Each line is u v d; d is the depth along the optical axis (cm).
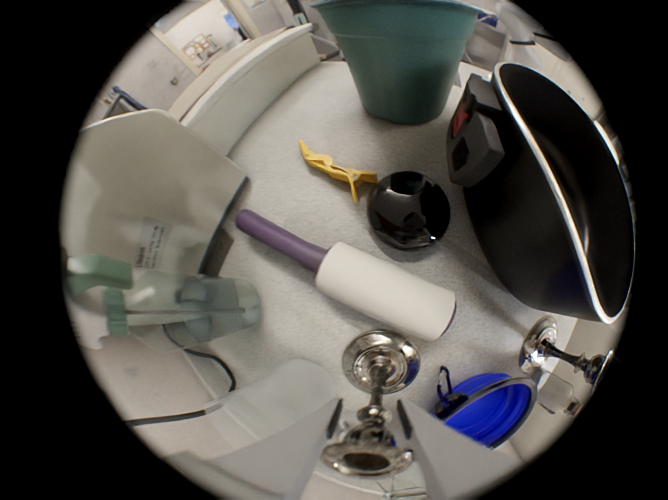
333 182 18.7
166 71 46.4
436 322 10.3
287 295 17.6
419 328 10.7
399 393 13.1
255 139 23.7
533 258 6.5
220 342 18.6
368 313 12.3
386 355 13.8
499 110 5.6
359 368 13.9
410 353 13.5
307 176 19.6
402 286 11.5
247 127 24.9
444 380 12.4
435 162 16.7
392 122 18.4
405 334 14.4
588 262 6.9
